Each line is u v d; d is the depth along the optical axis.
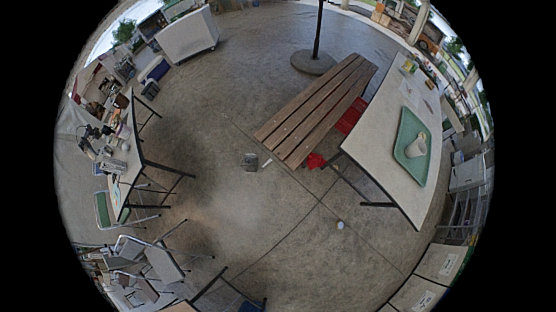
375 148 0.438
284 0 3.310
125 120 0.674
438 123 0.430
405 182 0.384
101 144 1.106
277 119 0.827
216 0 2.610
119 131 0.500
